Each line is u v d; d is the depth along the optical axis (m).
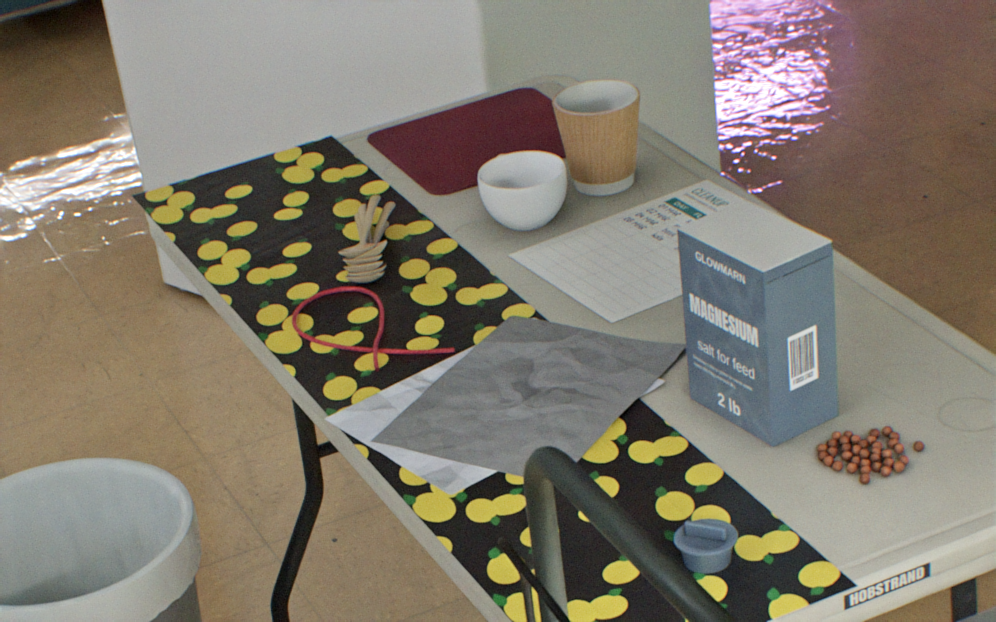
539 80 2.997
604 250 2.559
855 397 2.230
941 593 3.180
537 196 2.580
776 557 2.018
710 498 2.111
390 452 2.250
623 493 2.137
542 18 3.461
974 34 4.808
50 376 4.058
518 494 2.159
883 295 2.393
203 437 3.807
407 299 2.522
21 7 5.348
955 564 2.011
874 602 1.992
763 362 2.127
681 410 2.251
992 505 2.045
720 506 2.097
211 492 3.657
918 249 4.037
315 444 2.983
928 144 4.389
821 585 1.974
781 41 4.909
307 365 2.424
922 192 4.221
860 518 2.055
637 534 1.067
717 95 4.713
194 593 2.860
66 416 3.928
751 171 4.389
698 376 2.236
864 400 2.223
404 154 2.847
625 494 2.135
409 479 2.206
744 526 2.065
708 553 1.990
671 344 2.356
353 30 3.561
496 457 2.217
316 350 2.450
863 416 2.199
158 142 4.076
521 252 2.582
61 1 5.725
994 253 3.988
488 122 2.896
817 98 4.636
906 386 2.235
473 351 2.399
